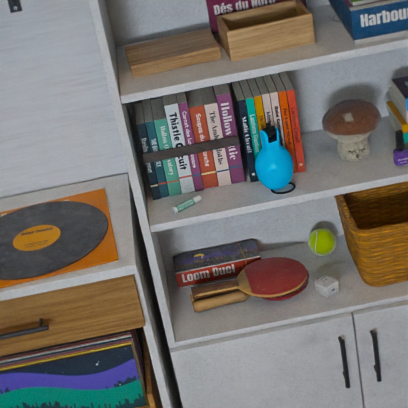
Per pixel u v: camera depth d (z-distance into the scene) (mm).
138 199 2022
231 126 2100
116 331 2046
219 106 2076
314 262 2375
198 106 2073
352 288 2260
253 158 2128
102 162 2322
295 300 2256
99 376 2183
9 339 2027
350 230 2184
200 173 2141
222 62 1991
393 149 2177
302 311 2216
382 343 2233
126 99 1932
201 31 2088
